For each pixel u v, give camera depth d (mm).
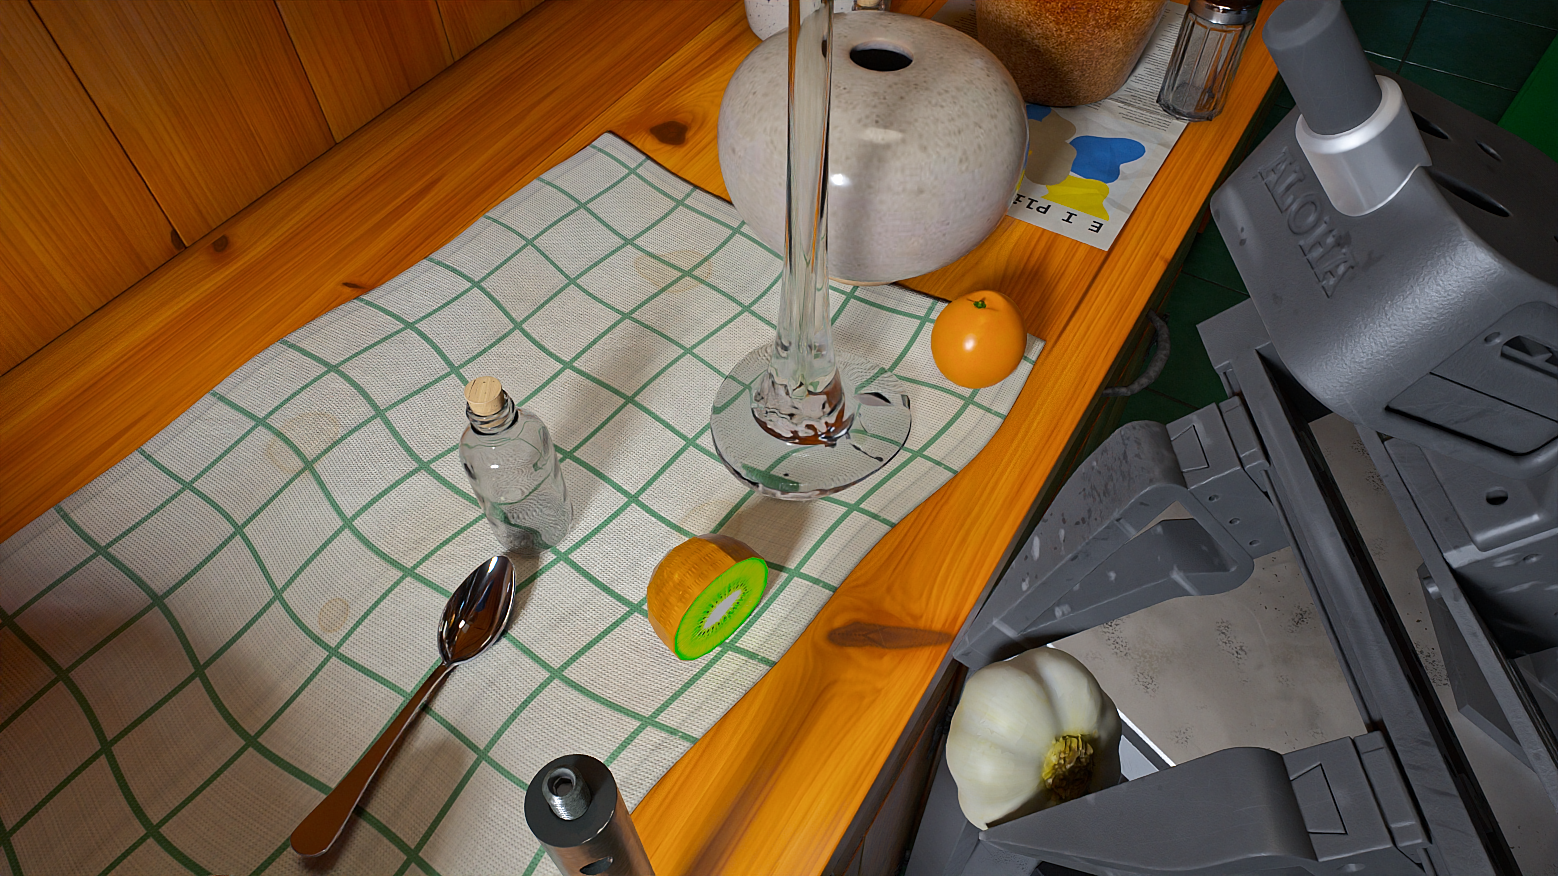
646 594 462
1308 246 127
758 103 498
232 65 593
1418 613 547
